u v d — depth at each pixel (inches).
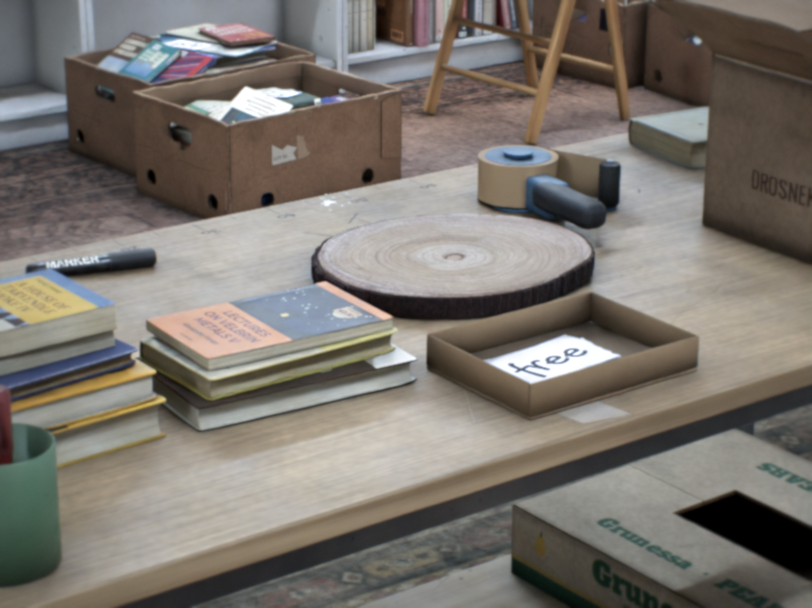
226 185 181.14
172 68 198.49
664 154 99.82
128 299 80.51
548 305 76.38
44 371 65.15
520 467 67.10
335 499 63.52
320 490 64.13
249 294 81.12
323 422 69.16
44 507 57.96
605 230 89.04
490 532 126.14
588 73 234.27
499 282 79.63
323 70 198.92
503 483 68.69
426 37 233.91
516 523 101.81
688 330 77.56
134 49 203.62
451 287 79.06
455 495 65.68
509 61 243.39
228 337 70.17
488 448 67.21
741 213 87.52
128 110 196.07
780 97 84.19
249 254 85.76
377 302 78.66
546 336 76.48
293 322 71.59
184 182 186.27
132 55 202.89
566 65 236.91
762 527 108.05
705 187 89.15
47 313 65.65
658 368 72.38
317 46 229.91
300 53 206.00
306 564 64.45
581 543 97.96
